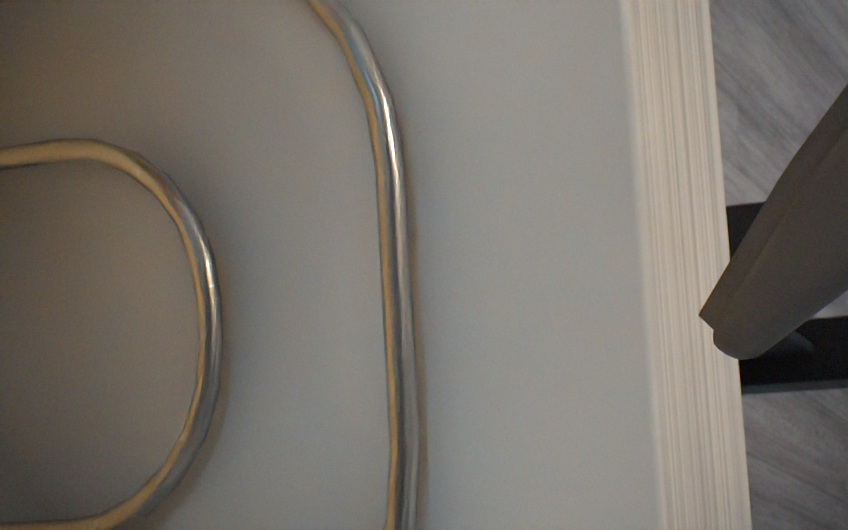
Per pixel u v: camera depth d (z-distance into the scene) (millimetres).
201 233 287
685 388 268
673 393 263
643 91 268
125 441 295
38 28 314
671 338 265
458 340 272
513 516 265
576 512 261
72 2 311
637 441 258
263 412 285
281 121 290
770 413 3635
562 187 268
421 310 275
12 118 314
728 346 84
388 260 271
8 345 308
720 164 295
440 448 271
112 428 297
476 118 275
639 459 258
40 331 305
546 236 268
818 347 2902
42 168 309
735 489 281
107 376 298
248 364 287
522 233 270
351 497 277
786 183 76
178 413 292
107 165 296
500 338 269
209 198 294
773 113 3910
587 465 261
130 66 304
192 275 287
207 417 283
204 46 298
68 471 300
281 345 285
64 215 306
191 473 289
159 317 296
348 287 281
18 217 310
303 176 287
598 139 266
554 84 270
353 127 284
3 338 309
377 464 275
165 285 296
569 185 267
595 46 268
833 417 4019
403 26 283
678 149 278
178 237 296
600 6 269
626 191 263
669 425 260
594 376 262
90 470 298
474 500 268
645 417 258
